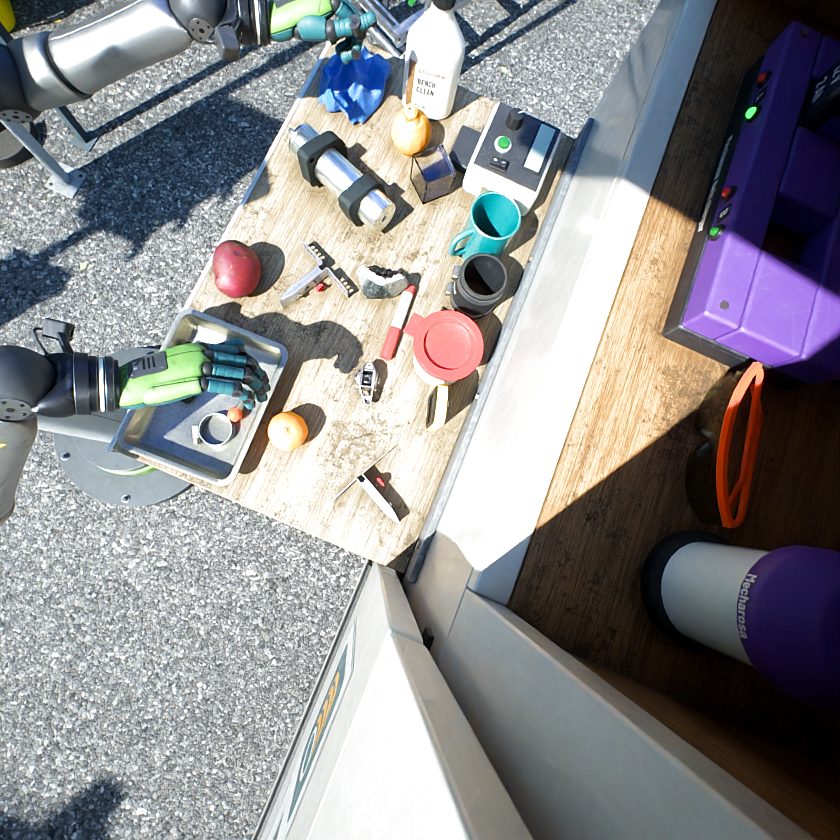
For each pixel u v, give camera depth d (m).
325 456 0.696
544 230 0.740
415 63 0.707
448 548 0.527
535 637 0.290
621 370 0.429
